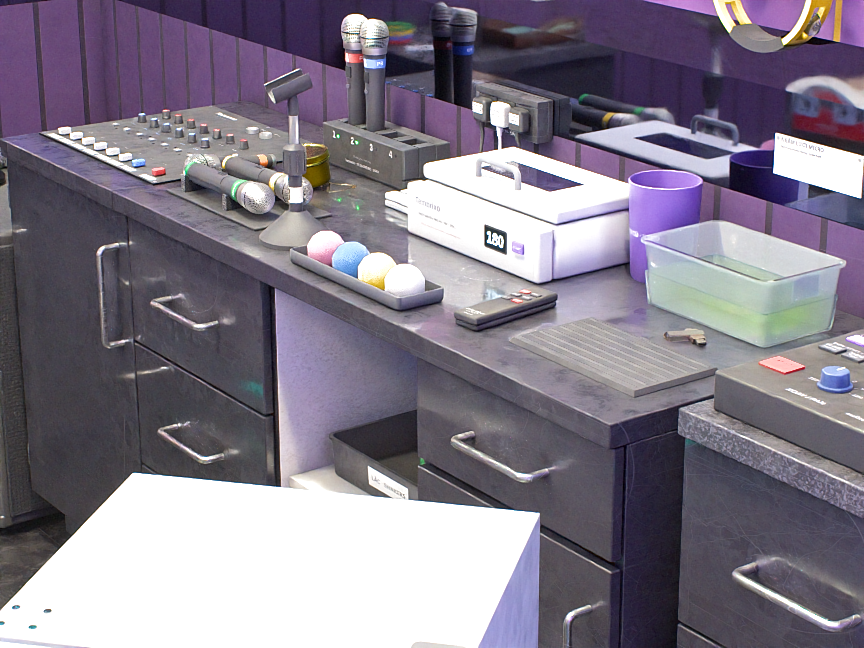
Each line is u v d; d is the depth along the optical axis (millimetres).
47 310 3857
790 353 2418
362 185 3523
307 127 3927
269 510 2226
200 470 3452
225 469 3374
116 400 3679
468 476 2772
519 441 2655
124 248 3524
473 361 2689
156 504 2243
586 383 2605
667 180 3031
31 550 4096
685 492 2425
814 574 2267
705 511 2401
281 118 3999
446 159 3511
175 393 3472
